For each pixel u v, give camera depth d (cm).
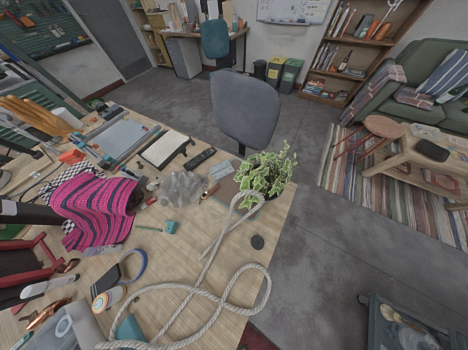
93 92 234.2
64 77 196.9
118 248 35.0
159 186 46.5
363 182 118.8
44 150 61.5
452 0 95.5
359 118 139.8
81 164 54.6
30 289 24.7
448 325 69.1
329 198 113.5
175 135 58.1
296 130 161.1
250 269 32.3
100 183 34.5
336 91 185.0
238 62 229.4
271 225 37.5
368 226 99.5
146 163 52.6
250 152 146.2
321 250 93.5
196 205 42.0
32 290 24.8
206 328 26.3
